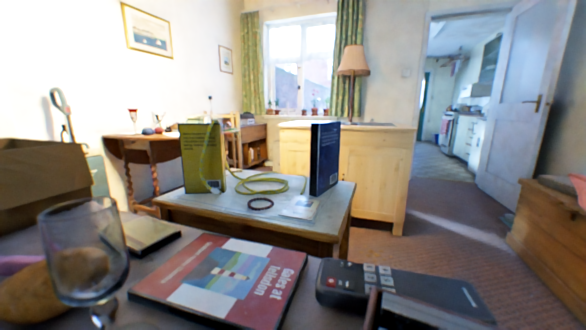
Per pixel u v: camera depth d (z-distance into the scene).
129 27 1.886
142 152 2.045
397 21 2.712
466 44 5.023
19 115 1.359
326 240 0.414
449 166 3.789
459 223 1.892
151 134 1.708
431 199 2.395
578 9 1.768
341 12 2.747
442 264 1.389
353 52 2.441
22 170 0.408
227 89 3.162
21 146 0.572
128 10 1.868
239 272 0.295
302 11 3.067
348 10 2.776
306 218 0.461
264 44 3.363
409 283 0.264
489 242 1.623
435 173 3.367
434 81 6.450
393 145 1.554
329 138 0.594
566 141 1.772
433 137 6.560
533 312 1.063
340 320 0.244
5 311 0.213
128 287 0.286
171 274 0.290
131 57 1.932
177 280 0.280
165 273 0.292
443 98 6.489
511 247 1.553
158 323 0.239
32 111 1.409
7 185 0.389
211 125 0.548
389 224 1.868
